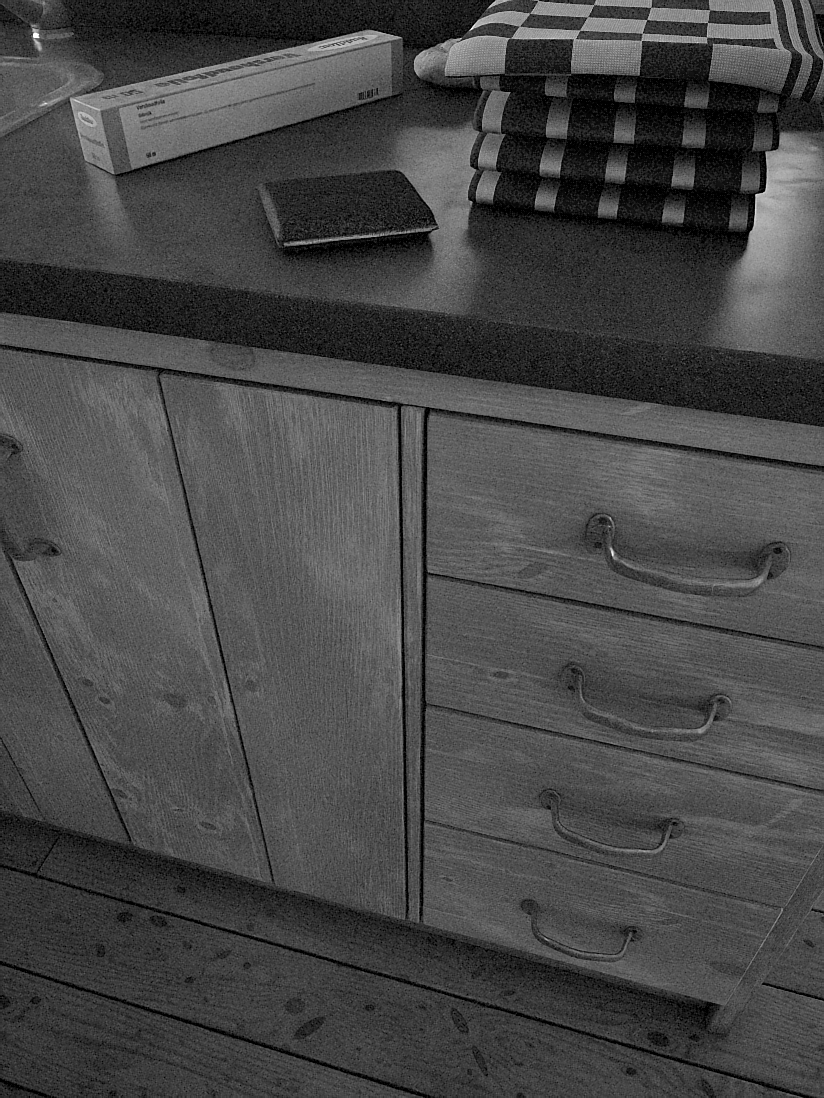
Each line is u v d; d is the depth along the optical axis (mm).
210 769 941
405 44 959
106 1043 1074
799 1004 1102
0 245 578
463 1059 1058
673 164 569
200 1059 1060
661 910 882
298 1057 1072
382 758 836
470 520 610
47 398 643
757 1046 1067
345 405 574
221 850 1066
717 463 528
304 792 918
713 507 549
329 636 736
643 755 731
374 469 603
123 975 1133
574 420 536
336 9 958
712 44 510
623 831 809
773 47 527
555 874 892
